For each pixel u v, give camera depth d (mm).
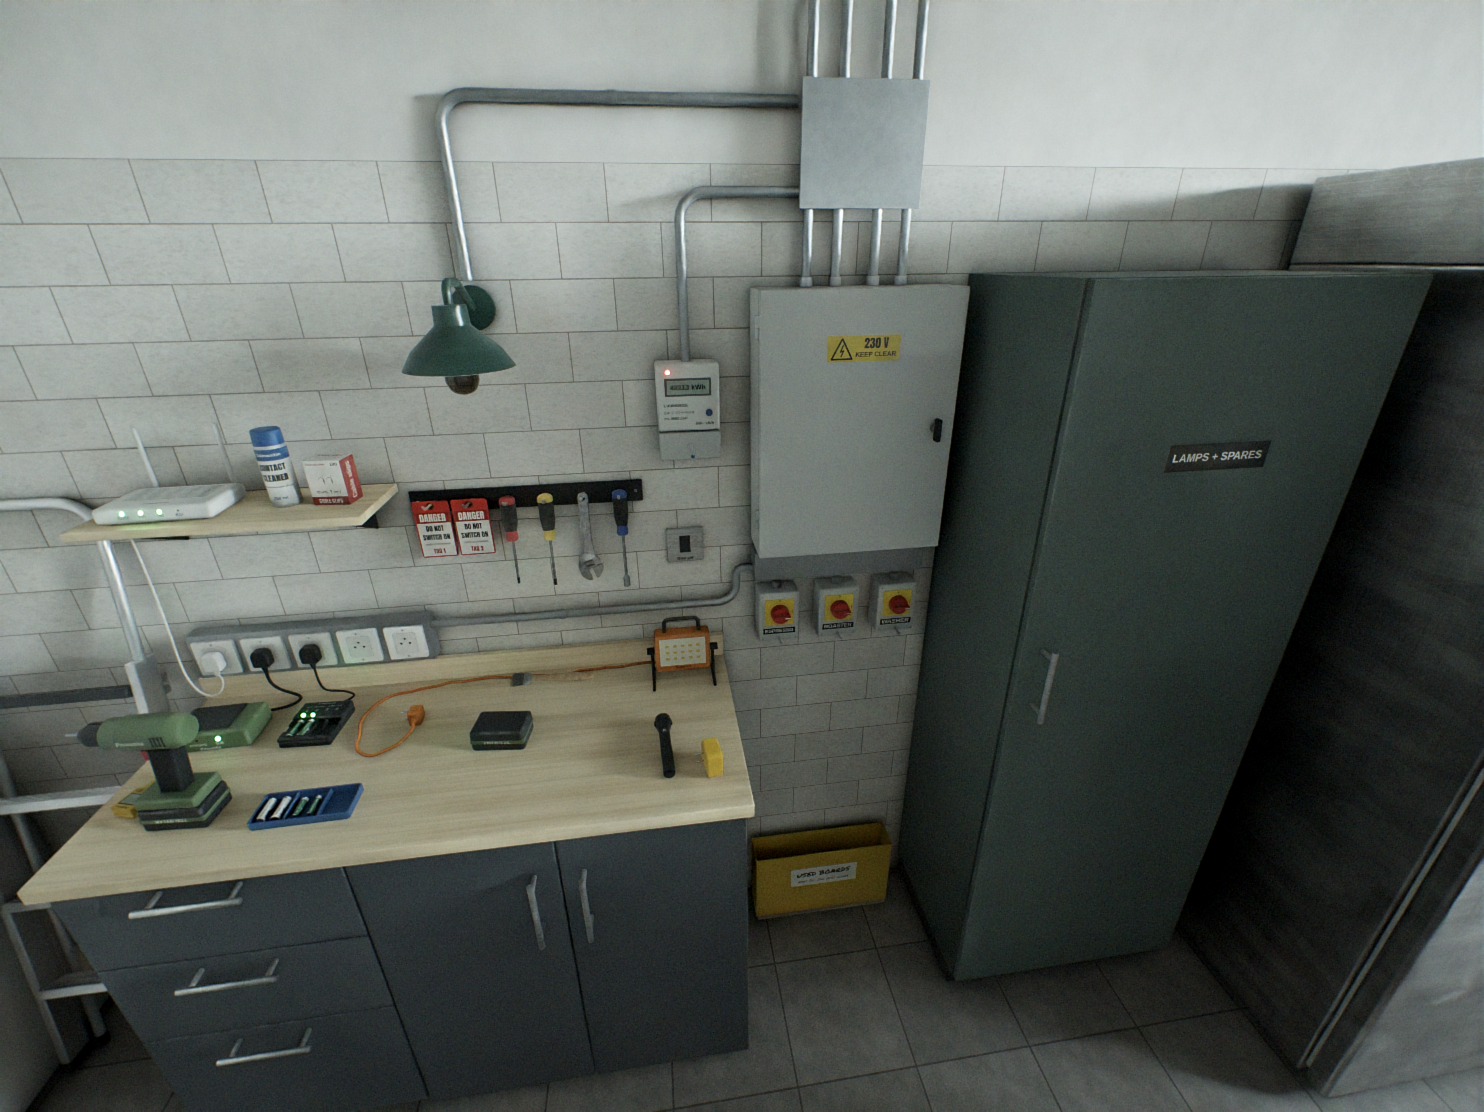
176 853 1105
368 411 1306
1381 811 1311
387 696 1490
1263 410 1121
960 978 1678
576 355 1320
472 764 1295
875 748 1874
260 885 1127
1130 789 1473
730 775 1260
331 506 1242
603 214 1225
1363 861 1352
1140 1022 1665
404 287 1226
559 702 1474
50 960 1536
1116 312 1012
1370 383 1130
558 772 1272
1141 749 1425
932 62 1201
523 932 1267
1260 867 1594
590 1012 1395
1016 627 1271
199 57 1051
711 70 1157
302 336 1235
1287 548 1253
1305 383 1111
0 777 1433
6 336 1167
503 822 1160
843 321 1243
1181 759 1457
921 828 1844
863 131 1186
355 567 1434
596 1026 1418
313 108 1098
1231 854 1676
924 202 1297
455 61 1100
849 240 1306
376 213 1172
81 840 1132
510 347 1296
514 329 1284
